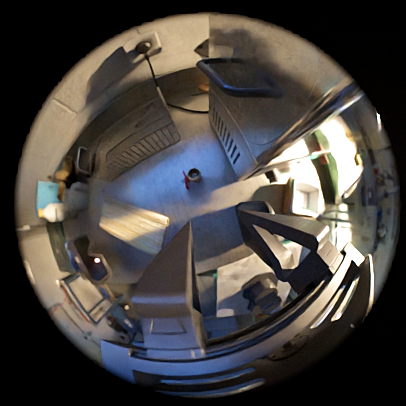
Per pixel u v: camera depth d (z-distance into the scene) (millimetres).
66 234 273
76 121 125
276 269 69
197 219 262
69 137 147
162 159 260
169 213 262
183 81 218
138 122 248
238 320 963
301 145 74
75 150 212
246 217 100
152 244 256
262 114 76
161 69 148
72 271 280
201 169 260
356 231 616
